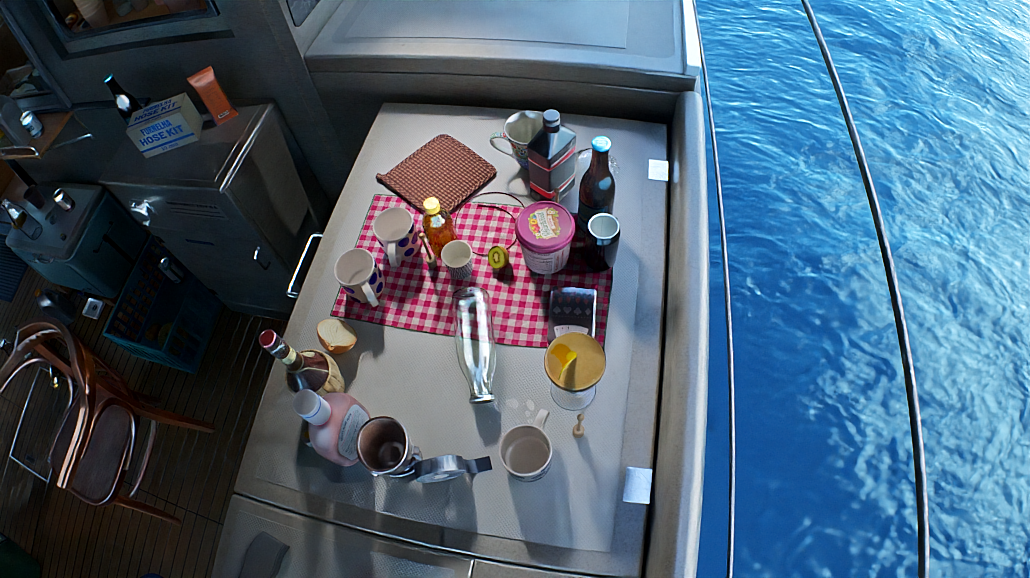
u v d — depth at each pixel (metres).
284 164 1.563
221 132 1.379
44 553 1.489
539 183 1.100
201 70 1.371
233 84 1.415
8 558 1.264
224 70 1.366
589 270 1.076
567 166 1.093
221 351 2.021
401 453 0.846
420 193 1.182
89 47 1.345
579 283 1.062
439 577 0.782
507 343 1.000
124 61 1.348
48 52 1.307
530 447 0.890
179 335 1.862
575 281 1.064
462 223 1.146
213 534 1.627
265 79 1.387
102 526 1.597
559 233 0.990
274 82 1.395
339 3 1.437
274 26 1.218
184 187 1.281
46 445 1.761
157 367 1.981
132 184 1.306
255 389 1.934
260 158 1.431
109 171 1.336
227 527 0.815
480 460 0.886
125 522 1.618
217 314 2.104
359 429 0.848
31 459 1.842
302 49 1.299
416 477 0.813
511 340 1.003
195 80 1.241
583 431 0.884
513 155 1.180
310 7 1.282
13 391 1.889
